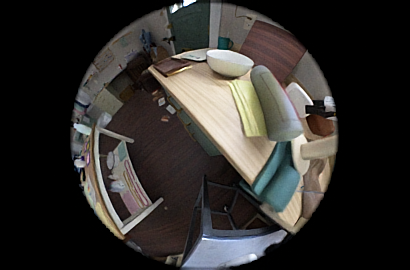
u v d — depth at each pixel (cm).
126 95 126.9
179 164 92.1
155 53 84.4
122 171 64.8
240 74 14.7
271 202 5.2
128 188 58.0
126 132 107.1
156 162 92.0
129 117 118.5
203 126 13.2
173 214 67.8
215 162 93.1
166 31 42.3
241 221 61.9
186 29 32.0
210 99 15.0
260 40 12.2
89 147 21.5
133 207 47.9
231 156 11.4
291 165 7.0
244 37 19.9
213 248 7.1
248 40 15.5
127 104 133.0
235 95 15.0
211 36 30.4
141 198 55.6
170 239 47.3
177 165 91.7
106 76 60.0
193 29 29.9
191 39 42.4
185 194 79.3
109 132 53.9
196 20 19.8
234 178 85.8
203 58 20.4
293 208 5.9
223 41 23.6
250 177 10.2
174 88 16.5
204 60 21.7
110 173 77.6
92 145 24.0
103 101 77.5
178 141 101.9
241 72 13.9
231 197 77.2
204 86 16.5
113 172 62.2
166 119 113.4
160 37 58.8
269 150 11.5
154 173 86.9
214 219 66.2
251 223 51.3
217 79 17.7
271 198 5.5
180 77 18.3
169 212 68.5
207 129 12.9
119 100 117.5
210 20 17.0
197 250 6.7
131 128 109.7
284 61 11.7
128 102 135.3
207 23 20.3
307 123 14.0
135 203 50.7
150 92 139.5
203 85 16.6
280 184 6.0
